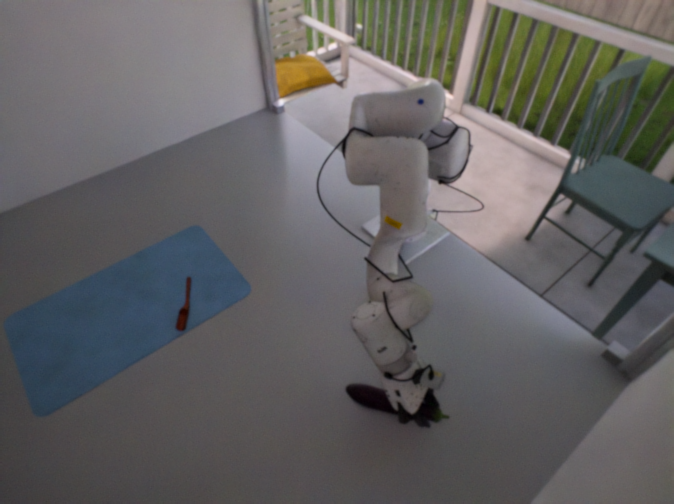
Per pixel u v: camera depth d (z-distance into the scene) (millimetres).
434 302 1126
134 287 1162
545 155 2927
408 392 825
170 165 1518
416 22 4498
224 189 1431
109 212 1360
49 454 883
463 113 3294
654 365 875
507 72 3614
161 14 1315
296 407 944
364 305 795
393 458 874
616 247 2000
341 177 1468
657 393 635
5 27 1102
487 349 1035
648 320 2091
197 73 1499
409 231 736
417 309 760
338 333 1066
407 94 759
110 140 1445
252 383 982
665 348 875
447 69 3797
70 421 927
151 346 1044
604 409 937
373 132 796
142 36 1318
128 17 1264
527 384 976
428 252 1241
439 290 1151
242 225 1318
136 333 1068
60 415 936
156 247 1258
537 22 2587
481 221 2549
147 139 1526
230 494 833
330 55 3940
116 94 1370
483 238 2458
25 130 1268
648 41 2187
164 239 1279
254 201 1390
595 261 2340
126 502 825
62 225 1323
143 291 1153
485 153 2992
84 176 1461
